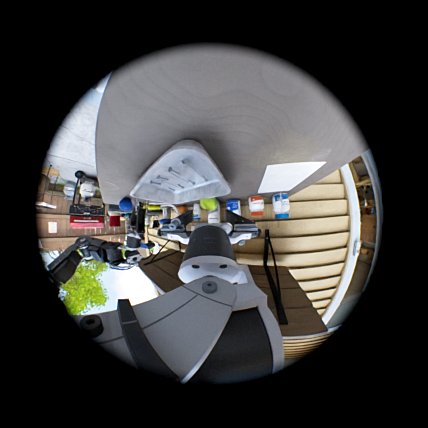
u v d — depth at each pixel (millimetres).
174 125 52
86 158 375
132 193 124
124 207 231
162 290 213
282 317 81
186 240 103
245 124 51
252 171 138
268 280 235
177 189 225
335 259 153
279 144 65
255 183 192
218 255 53
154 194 192
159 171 126
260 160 103
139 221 211
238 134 65
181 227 120
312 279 213
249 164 117
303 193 290
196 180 178
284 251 329
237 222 130
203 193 201
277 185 188
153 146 72
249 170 135
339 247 152
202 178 167
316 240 238
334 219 184
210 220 394
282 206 238
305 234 281
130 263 187
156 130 52
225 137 70
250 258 406
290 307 98
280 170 118
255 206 299
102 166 67
